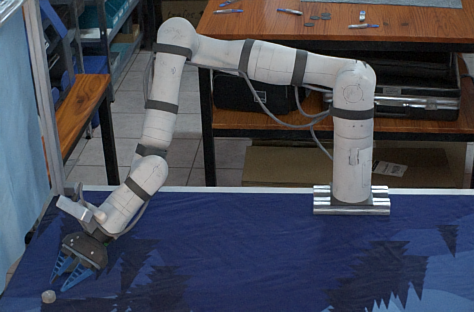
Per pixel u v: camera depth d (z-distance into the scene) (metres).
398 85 3.014
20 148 1.864
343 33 2.881
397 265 1.755
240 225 1.922
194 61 1.889
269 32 2.916
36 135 1.983
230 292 1.702
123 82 4.891
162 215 1.975
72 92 2.879
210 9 3.175
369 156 1.875
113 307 1.672
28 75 1.917
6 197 1.761
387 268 1.747
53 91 2.689
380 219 1.917
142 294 1.707
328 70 1.844
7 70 1.770
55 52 2.807
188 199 2.034
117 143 4.196
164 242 1.874
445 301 1.637
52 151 2.018
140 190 1.758
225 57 1.855
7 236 1.783
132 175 1.762
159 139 1.794
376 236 1.856
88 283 1.747
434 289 1.673
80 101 2.807
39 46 1.870
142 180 1.761
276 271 1.759
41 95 1.938
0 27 1.613
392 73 3.063
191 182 3.816
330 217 1.935
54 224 1.958
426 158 3.402
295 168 3.220
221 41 1.885
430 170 3.313
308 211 1.962
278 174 3.211
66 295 1.712
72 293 1.718
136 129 4.327
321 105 3.218
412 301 1.644
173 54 1.812
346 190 1.907
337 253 1.806
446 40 2.829
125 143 4.191
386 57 3.057
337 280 1.720
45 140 1.996
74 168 3.983
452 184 3.209
